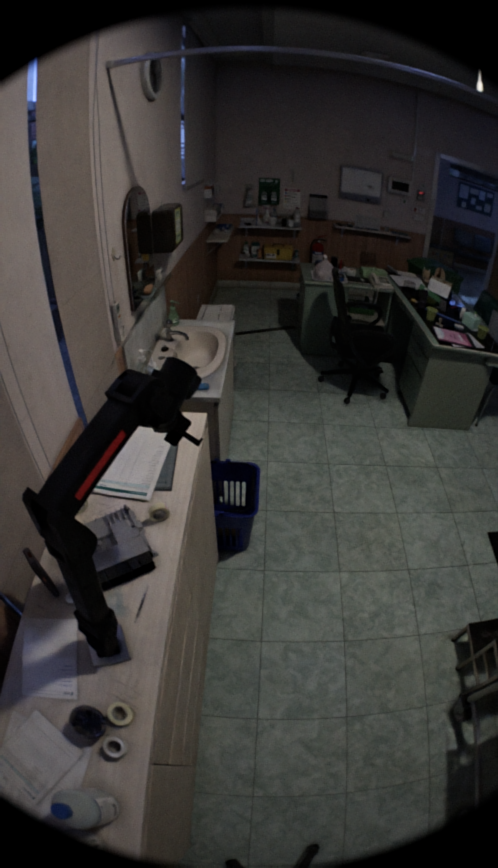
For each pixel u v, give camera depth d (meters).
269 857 0.846
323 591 1.898
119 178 1.357
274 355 3.586
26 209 0.790
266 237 4.422
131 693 0.681
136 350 1.877
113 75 0.969
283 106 3.234
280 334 3.903
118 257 1.533
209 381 1.910
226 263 4.683
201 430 1.307
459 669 1.482
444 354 2.429
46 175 0.799
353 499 2.353
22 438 0.922
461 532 2.136
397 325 3.346
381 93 2.944
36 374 1.011
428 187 3.719
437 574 1.933
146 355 2.055
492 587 1.828
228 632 1.731
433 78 0.845
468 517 2.218
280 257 4.380
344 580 1.943
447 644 1.612
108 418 0.557
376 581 1.929
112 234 1.421
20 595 0.869
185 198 2.624
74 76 0.704
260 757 1.256
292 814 1.027
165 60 1.438
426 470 2.531
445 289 2.984
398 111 3.080
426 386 2.616
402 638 1.670
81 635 0.772
